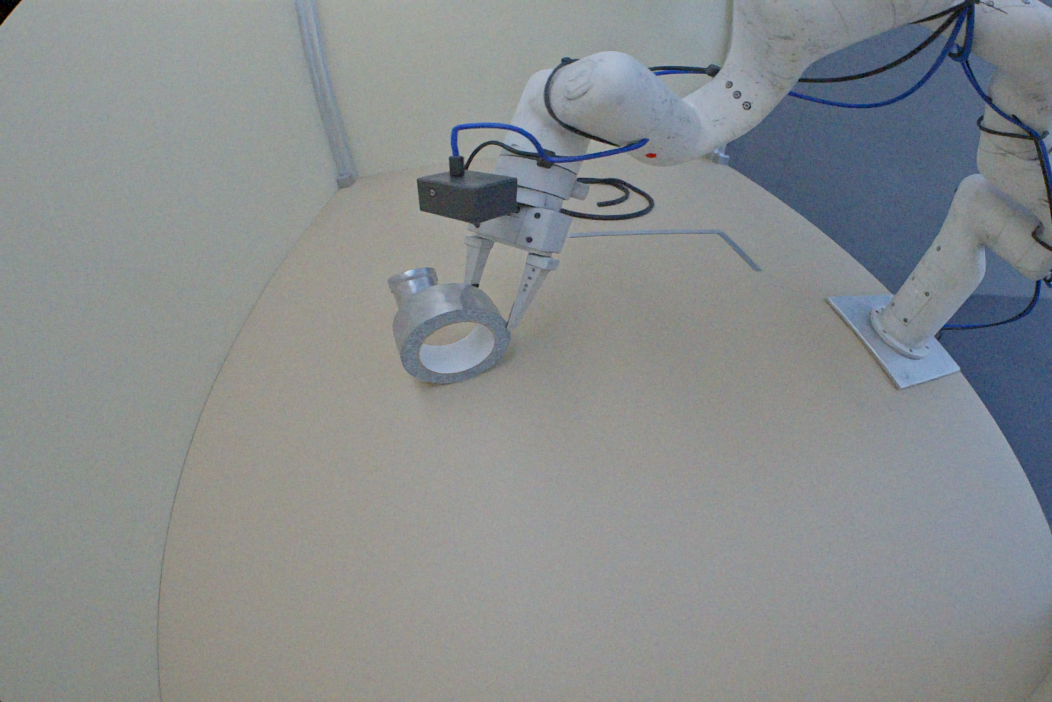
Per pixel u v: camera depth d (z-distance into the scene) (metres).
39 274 0.123
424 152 0.893
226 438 0.340
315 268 0.572
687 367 0.415
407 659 0.209
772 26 0.131
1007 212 0.202
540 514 0.303
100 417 0.199
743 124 0.233
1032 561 0.177
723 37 0.658
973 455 0.303
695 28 0.640
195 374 0.360
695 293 0.508
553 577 0.265
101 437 0.196
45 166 0.096
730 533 0.284
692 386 0.396
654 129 0.231
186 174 0.312
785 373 0.408
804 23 0.116
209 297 0.395
